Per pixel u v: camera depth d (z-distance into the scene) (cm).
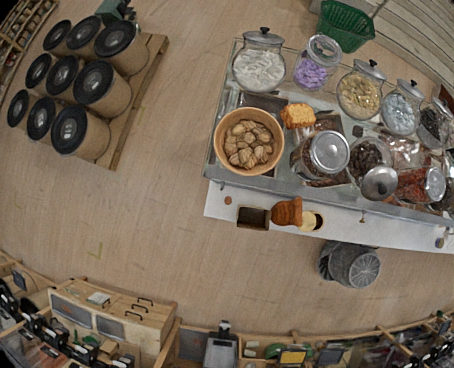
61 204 202.5
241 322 199.7
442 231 119.2
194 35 207.2
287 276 200.9
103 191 202.9
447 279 199.9
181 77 205.8
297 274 201.0
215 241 201.8
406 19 172.5
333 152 54.2
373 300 199.9
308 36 207.3
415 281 200.2
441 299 199.1
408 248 119.0
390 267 200.9
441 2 132.8
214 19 207.8
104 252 201.3
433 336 151.4
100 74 151.0
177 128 204.4
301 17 208.1
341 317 199.5
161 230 202.0
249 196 119.9
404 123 68.8
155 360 136.4
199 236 201.9
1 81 197.4
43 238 201.4
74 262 200.9
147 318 154.2
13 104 150.5
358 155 69.5
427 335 154.8
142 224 202.1
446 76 189.0
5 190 202.8
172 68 206.1
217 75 205.8
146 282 200.6
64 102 188.8
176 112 204.8
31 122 149.8
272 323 199.6
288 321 199.6
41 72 151.6
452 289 199.3
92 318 139.3
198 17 207.9
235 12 208.1
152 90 205.5
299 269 201.1
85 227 201.9
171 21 207.8
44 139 155.3
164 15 208.1
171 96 205.3
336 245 182.0
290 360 137.9
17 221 201.8
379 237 119.3
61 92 150.2
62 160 203.7
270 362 146.7
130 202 202.7
